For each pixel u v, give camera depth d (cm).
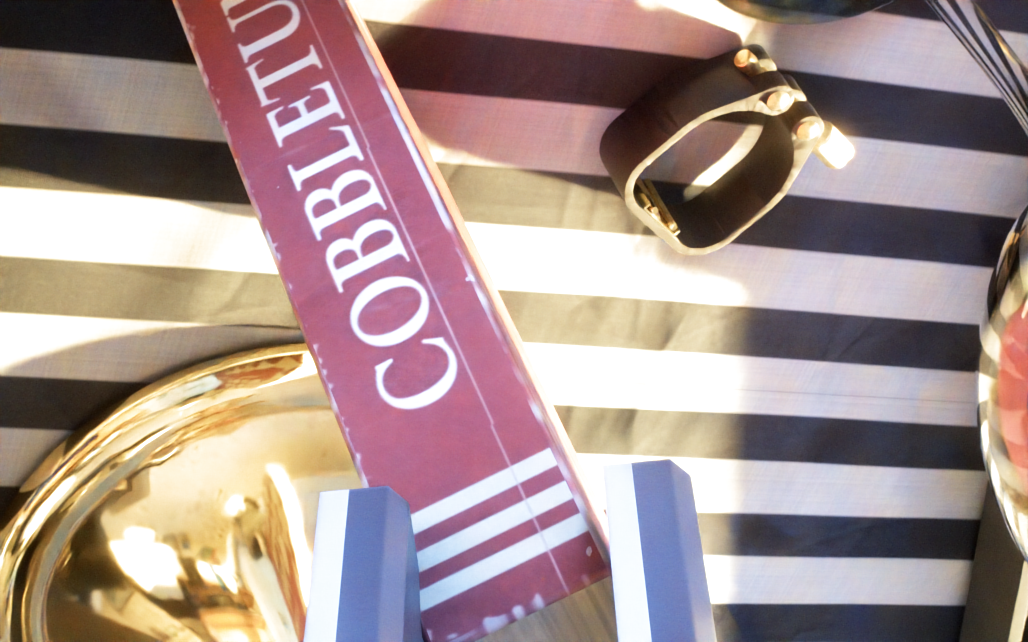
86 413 50.4
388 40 46.6
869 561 61.5
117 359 49.7
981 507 61.5
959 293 56.1
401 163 31.3
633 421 55.5
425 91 47.7
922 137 52.6
